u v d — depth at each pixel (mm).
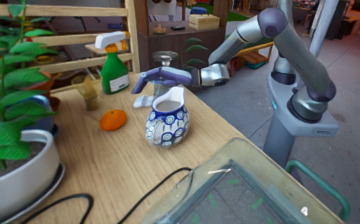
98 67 2242
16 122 277
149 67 1481
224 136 558
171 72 582
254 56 3069
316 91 655
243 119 1829
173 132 461
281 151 1037
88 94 539
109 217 353
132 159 452
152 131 412
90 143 475
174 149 492
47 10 879
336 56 4538
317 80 614
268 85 1015
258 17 524
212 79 612
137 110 598
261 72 2911
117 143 484
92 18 3884
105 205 368
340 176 1460
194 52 1796
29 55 414
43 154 336
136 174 423
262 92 2360
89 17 3909
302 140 1720
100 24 3640
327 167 1508
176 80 608
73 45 2662
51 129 454
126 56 1209
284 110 810
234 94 2203
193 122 589
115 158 449
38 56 1309
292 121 761
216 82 620
